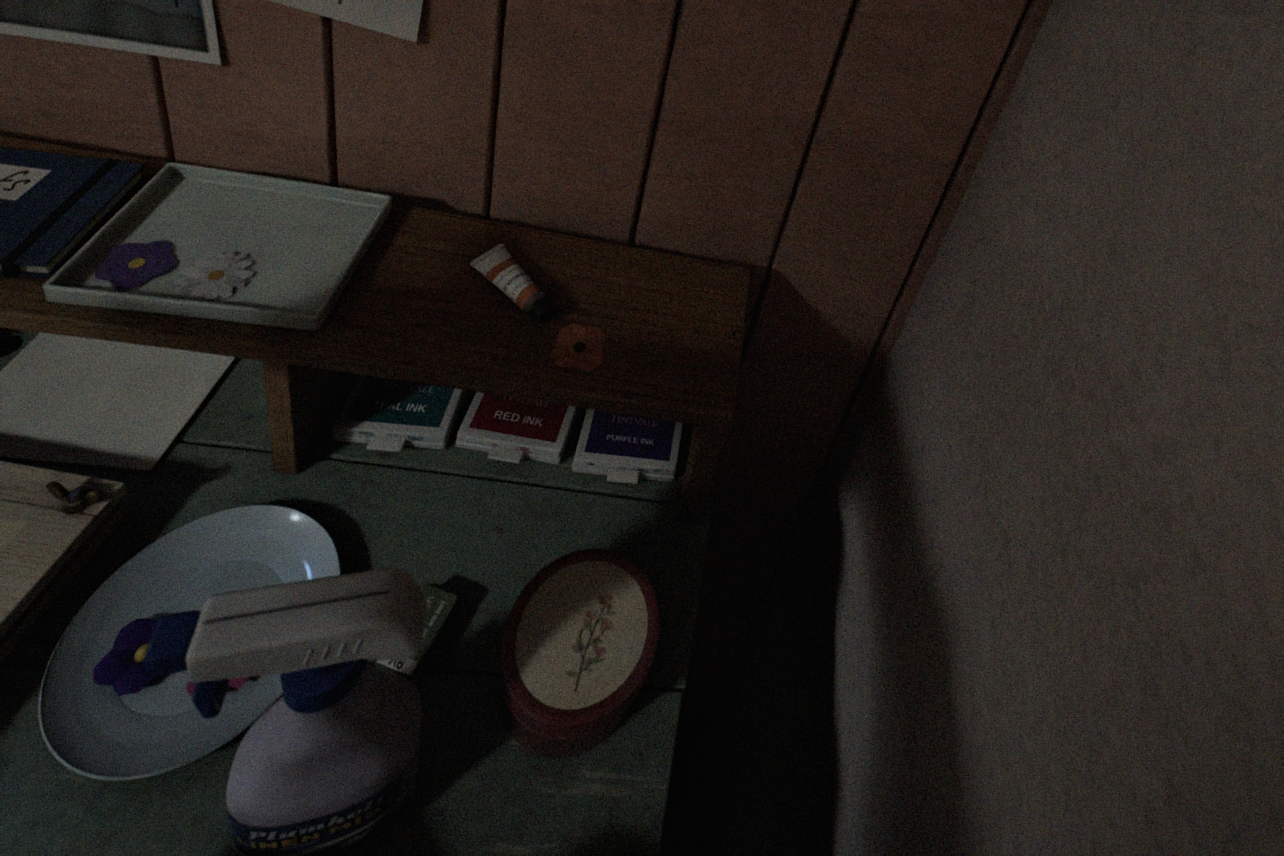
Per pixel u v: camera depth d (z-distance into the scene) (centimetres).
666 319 63.6
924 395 67.6
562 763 52.7
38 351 63.8
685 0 60.1
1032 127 58.8
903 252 73.1
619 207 69.8
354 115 64.5
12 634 50.1
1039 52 60.8
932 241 72.6
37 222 55.2
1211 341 34.4
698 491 63.9
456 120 64.9
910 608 59.8
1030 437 48.0
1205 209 36.9
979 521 52.0
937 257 72.9
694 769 114.4
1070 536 41.4
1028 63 62.4
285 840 43.4
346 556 58.4
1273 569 28.5
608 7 60.0
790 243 72.3
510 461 65.5
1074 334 45.8
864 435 82.2
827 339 78.8
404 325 57.4
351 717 41.8
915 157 67.7
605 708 51.3
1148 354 38.6
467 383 56.0
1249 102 35.7
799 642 88.0
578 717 50.6
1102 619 37.3
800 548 97.5
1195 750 30.2
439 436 64.9
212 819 47.2
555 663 52.5
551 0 59.6
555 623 54.2
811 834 69.8
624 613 55.7
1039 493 45.5
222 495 59.5
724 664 112.1
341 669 39.3
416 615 40.2
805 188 69.1
